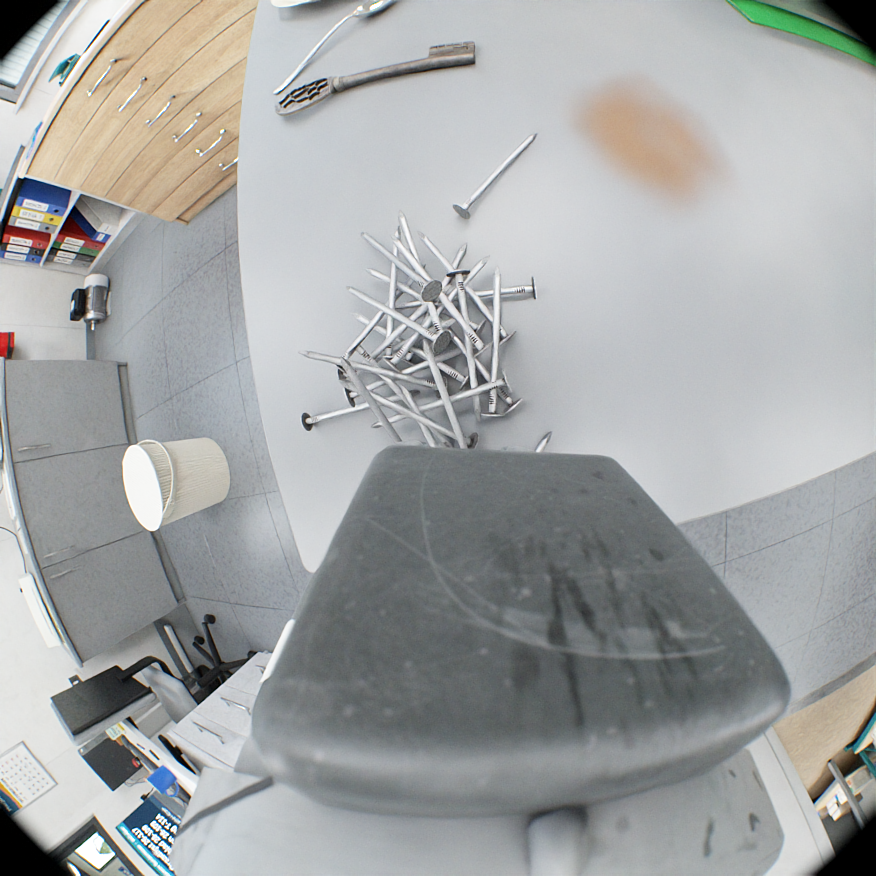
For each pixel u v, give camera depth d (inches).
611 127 4.60
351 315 6.44
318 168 6.25
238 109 25.43
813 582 25.84
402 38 5.22
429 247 5.37
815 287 3.90
